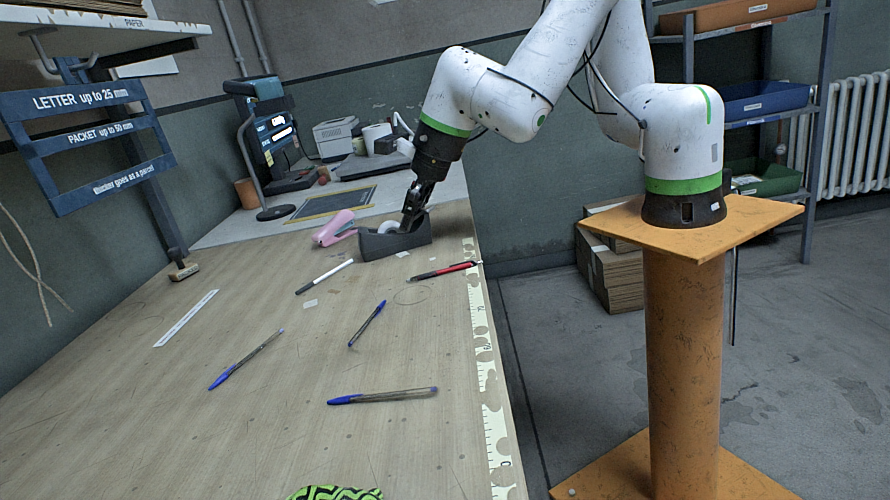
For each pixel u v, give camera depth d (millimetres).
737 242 833
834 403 1530
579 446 1573
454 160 917
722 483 1342
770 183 2156
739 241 835
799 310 1983
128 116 1146
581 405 1738
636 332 2063
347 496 418
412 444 502
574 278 2600
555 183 2575
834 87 2272
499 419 510
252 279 1028
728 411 1584
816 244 2429
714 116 836
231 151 1752
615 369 1877
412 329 712
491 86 791
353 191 1567
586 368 1916
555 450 1578
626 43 959
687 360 1024
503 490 429
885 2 2243
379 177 1690
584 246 2446
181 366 747
